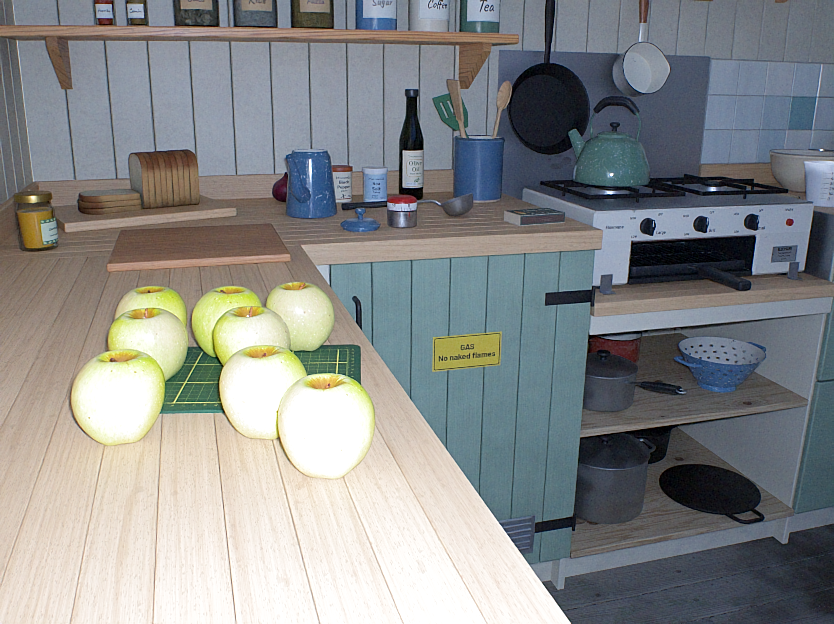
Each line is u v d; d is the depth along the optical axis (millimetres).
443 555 494
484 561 488
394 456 624
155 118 1825
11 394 734
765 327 2061
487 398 1630
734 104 2250
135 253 1264
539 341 1626
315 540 508
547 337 1629
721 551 2018
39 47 1712
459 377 1597
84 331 919
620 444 1983
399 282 1500
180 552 493
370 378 785
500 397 1639
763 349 2017
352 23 1891
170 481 580
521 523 1747
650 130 2202
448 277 1526
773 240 1812
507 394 1641
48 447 630
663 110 2195
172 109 1830
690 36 2157
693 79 2194
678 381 2039
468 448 1652
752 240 1814
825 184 1895
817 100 2330
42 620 427
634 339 2126
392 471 599
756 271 1823
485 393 1625
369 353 856
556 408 1687
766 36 2225
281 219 1652
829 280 1832
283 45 1860
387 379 782
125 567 476
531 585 464
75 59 1740
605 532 1900
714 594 1846
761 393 1962
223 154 1894
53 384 759
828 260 1829
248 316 762
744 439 2175
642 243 2012
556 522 1776
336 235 1490
